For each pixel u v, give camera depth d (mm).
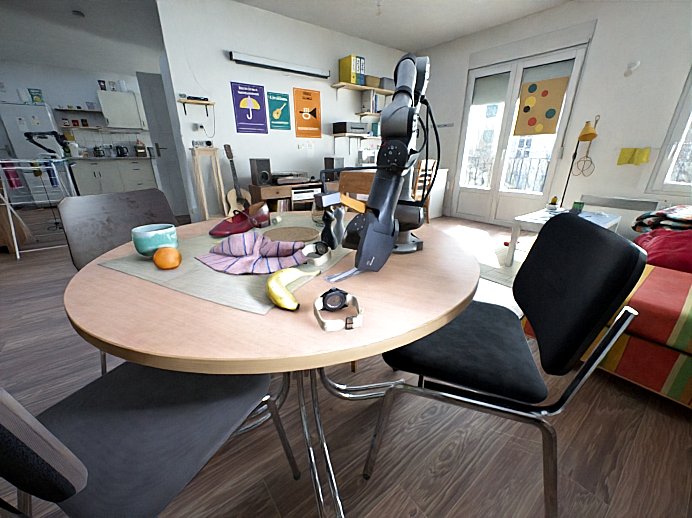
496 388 708
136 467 530
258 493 896
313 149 4092
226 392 687
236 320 483
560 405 679
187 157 3187
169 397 671
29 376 1363
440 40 4111
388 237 623
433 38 4038
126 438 581
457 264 724
